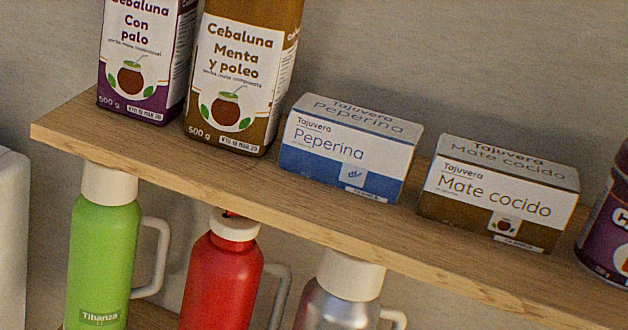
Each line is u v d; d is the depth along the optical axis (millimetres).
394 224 732
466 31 791
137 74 838
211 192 760
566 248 725
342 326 827
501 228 716
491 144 826
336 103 795
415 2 804
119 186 921
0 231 1042
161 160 795
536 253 712
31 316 1316
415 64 830
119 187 922
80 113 871
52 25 1042
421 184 806
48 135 833
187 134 840
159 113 849
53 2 1026
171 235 1093
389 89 855
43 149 1144
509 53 780
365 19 836
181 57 827
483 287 663
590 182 793
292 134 780
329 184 783
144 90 843
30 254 1253
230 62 775
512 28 769
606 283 680
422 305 946
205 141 832
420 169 835
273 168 804
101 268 971
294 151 786
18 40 1081
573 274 688
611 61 739
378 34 836
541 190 686
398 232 720
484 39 786
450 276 674
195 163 796
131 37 821
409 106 852
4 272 1091
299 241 994
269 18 741
